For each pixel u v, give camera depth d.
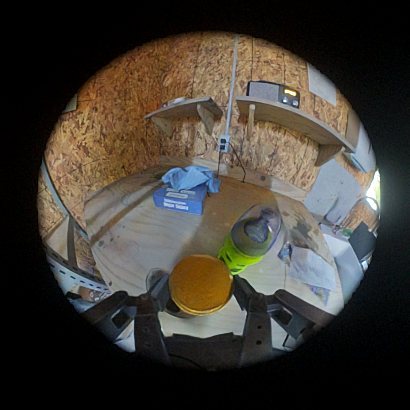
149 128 0.528
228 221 0.269
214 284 0.064
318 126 0.123
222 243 0.206
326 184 0.302
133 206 0.272
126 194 0.328
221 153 0.557
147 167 0.690
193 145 0.599
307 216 0.319
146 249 0.164
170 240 0.196
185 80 0.298
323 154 0.221
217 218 0.276
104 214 0.208
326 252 0.138
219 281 0.067
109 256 0.116
